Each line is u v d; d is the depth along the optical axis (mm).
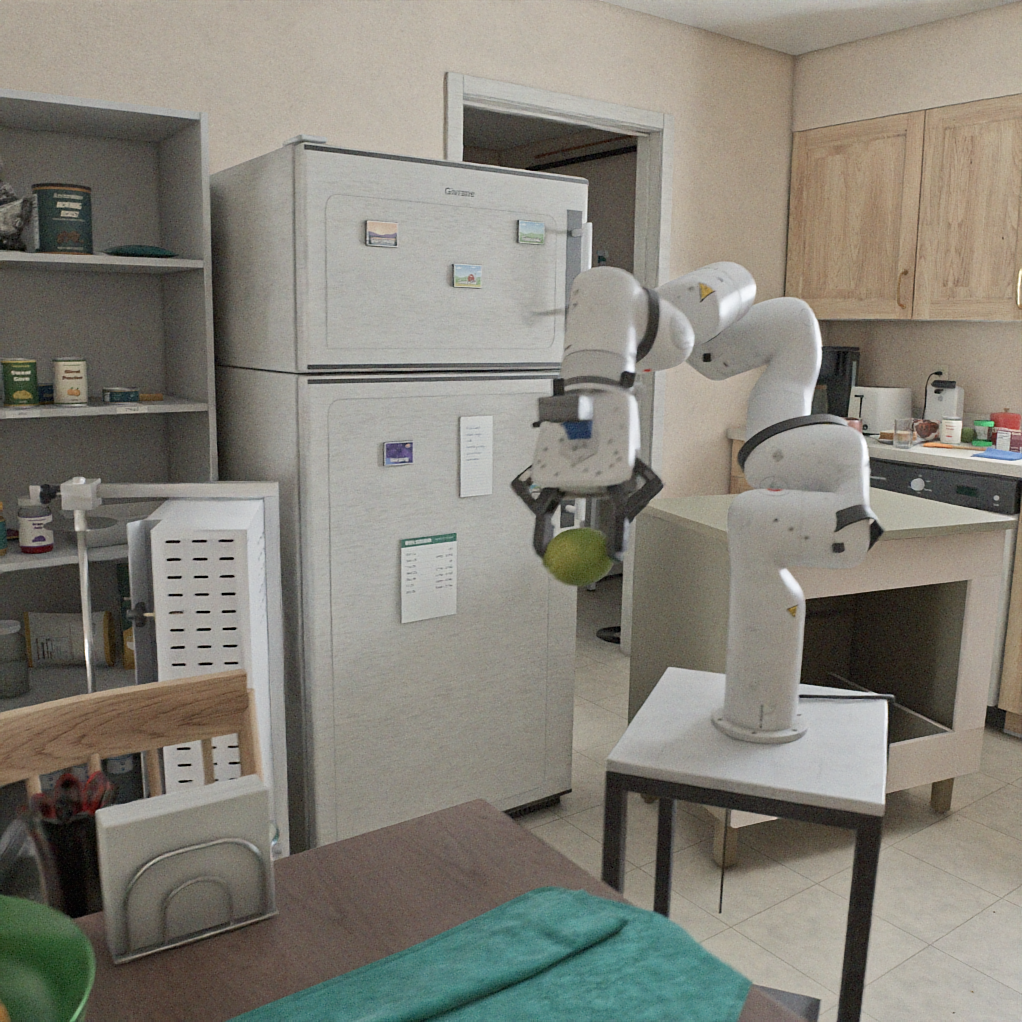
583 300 1003
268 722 1921
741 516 1209
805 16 3433
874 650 2921
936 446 3452
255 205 2204
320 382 2074
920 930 2128
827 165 3850
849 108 3742
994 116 3277
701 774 1136
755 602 1215
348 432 2130
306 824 2288
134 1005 779
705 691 1402
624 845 1202
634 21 3426
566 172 5680
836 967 2002
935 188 3483
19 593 2512
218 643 1635
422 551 2282
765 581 1205
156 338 2621
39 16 2348
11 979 762
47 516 2262
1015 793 2784
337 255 2053
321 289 2044
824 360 3930
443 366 2245
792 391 1307
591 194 5519
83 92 2436
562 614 2569
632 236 5278
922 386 3960
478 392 2312
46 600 2554
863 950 1098
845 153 3777
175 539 1594
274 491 1886
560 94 3275
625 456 937
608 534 928
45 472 2506
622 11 3389
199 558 1700
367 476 2174
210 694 1175
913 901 2242
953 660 2638
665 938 881
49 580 2551
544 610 2531
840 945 2077
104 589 2639
